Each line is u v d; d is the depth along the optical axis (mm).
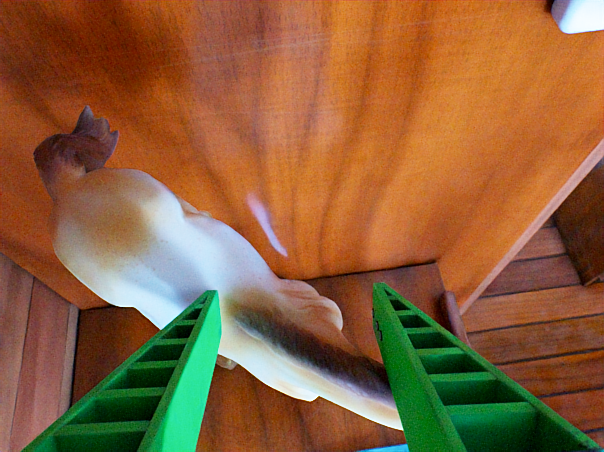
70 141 215
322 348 158
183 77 313
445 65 337
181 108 337
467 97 370
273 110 352
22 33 270
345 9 285
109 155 253
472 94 368
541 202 547
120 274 171
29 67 290
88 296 602
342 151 408
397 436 556
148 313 180
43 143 204
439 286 643
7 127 331
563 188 526
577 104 397
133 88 315
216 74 315
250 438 557
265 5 275
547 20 314
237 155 393
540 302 1538
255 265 191
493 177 483
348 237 557
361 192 472
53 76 298
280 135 378
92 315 631
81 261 175
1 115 320
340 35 301
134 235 171
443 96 365
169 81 314
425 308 629
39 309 540
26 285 519
